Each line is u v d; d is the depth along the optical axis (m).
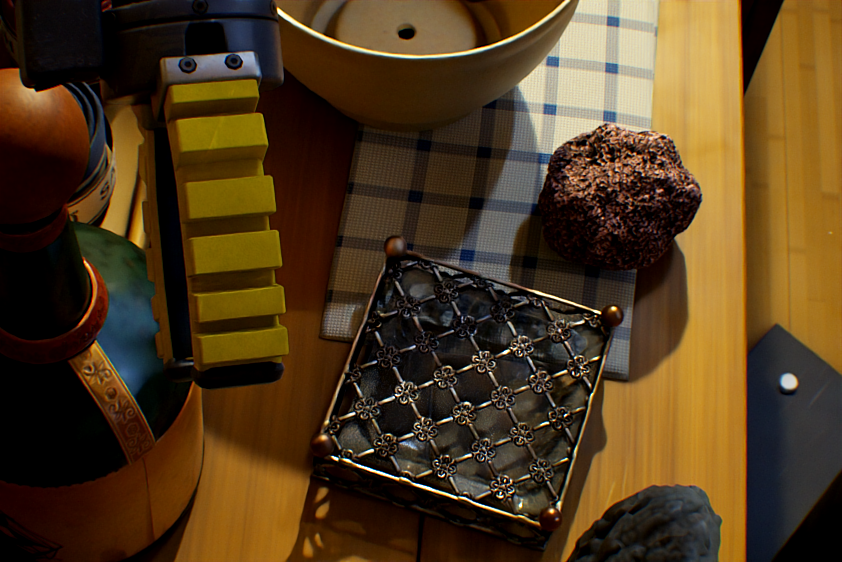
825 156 1.959
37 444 0.649
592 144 0.816
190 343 0.527
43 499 0.670
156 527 0.738
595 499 0.784
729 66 0.895
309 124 0.860
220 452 0.781
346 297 0.817
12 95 0.542
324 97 0.811
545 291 0.826
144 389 0.660
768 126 1.971
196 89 0.479
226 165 0.481
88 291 0.640
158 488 0.707
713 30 0.905
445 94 0.781
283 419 0.790
